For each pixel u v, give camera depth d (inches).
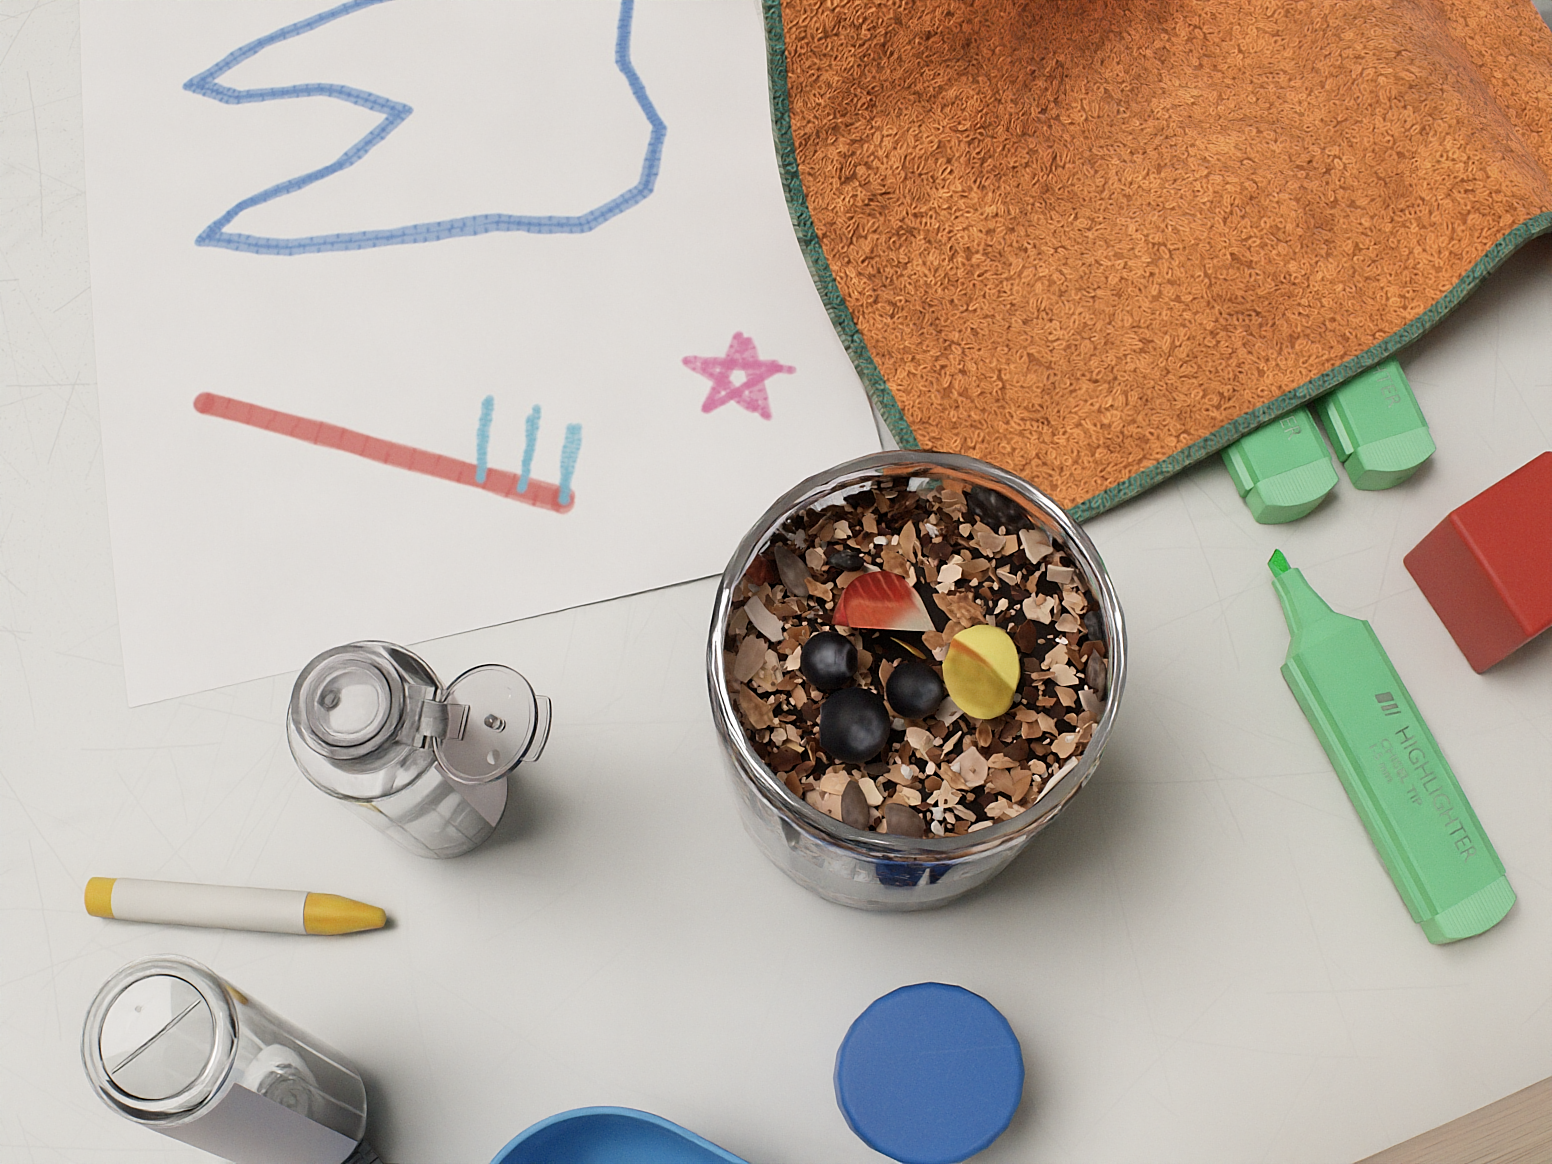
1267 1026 15.79
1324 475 16.85
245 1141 12.96
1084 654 13.70
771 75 16.14
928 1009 14.46
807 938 16.13
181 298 18.27
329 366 17.98
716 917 16.20
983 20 16.60
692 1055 15.81
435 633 17.06
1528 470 15.88
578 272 18.25
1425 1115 15.48
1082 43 17.98
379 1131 15.60
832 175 16.91
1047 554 13.87
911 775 13.40
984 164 17.42
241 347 18.07
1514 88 18.73
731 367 17.84
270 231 18.50
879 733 13.11
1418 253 17.19
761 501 17.36
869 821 13.46
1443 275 17.02
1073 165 17.85
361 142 18.83
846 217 17.10
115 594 17.25
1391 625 16.98
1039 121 17.63
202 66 19.22
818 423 17.60
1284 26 18.58
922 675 13.23
